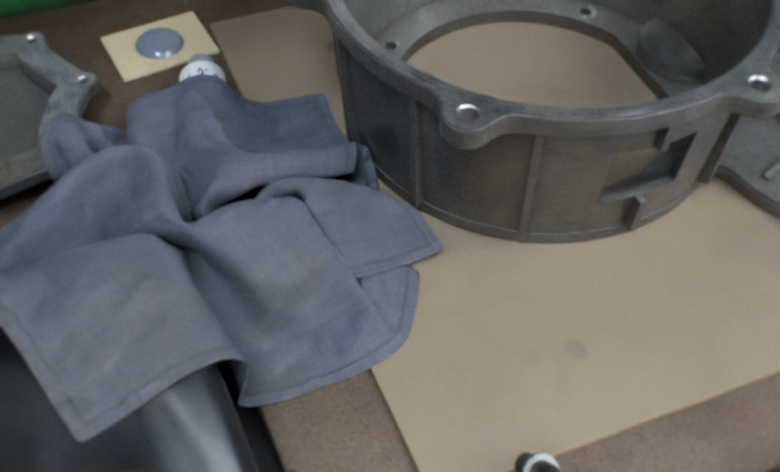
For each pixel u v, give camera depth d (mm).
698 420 589
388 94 629
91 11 846
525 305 639
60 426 488
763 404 597
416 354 612
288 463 565
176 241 598
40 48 763
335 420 584
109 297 524
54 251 628
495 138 601
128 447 481
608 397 594
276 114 755
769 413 593
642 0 812
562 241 673
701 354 616
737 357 615
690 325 631
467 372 604
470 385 598
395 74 598
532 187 620
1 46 764
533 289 648
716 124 637
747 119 746
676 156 717
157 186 599
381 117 655
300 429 580
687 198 706
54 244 629
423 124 623
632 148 605
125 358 508
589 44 823
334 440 575
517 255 667
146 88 780
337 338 609
